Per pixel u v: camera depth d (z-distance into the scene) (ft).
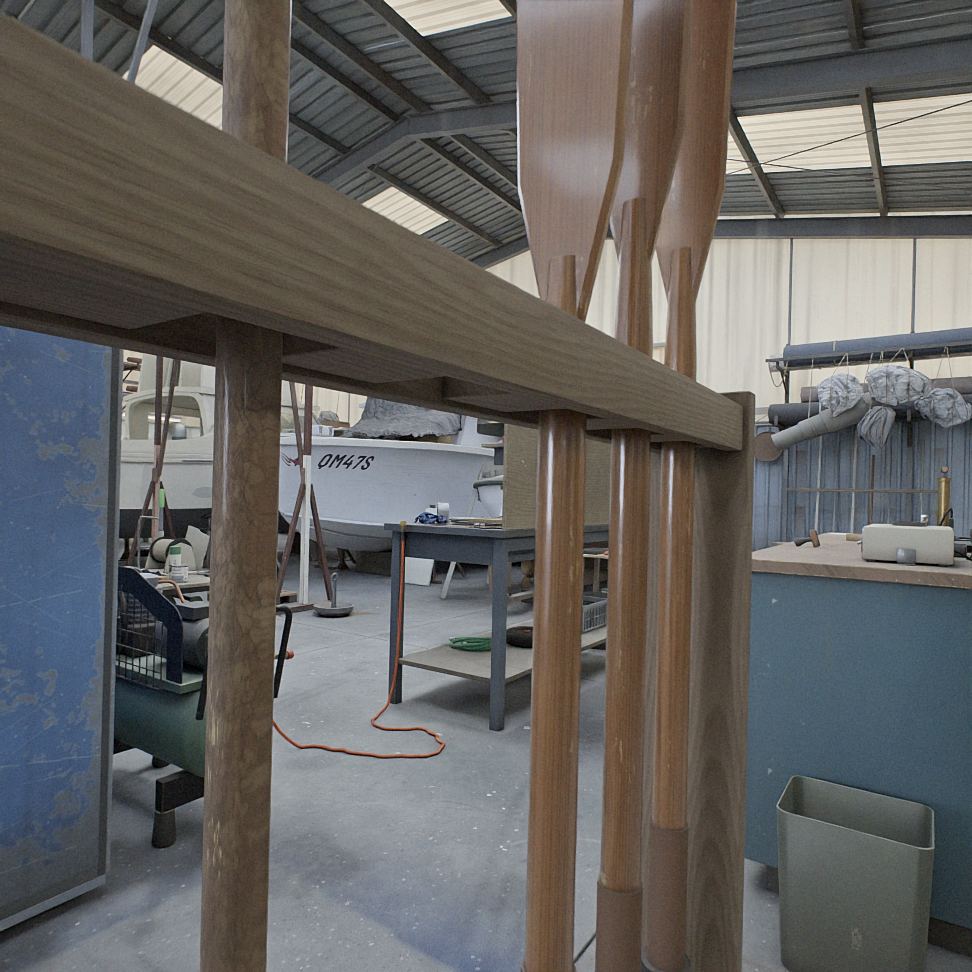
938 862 5.091
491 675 9.681
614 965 2.255
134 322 0.946
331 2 22.236
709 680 2.921
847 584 5.467
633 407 1.806
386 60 25.282
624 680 2.264
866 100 21.260
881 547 5.702
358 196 33.779
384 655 13.932
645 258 2.281
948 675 5.075
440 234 40.012
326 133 29.749
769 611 5.802
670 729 2.700
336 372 1.304
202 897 0.999
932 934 5.186
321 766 8.245
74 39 23.214
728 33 2.654
